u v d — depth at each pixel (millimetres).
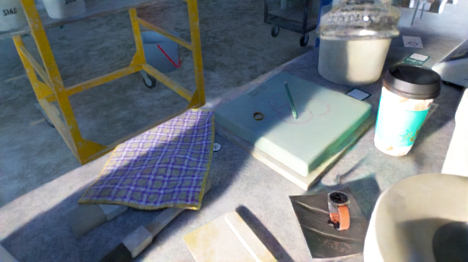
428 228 280
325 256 406
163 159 563
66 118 1424
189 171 540
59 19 1350
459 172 452
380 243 260
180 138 631
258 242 432
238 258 419
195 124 669
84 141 1542
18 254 443
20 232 472
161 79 2288
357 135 604
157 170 539
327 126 581
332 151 564
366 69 756
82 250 442
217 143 613
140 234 442
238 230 449
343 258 415
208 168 548
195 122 675
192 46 1789
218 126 646
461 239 299
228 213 473
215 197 508
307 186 506
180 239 448
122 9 1480
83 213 478
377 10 233
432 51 924
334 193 439
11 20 1241
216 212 483
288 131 574
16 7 1238
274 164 547
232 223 459
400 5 4042
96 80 2274
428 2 3795
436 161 558
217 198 506
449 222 287
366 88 771
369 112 637
